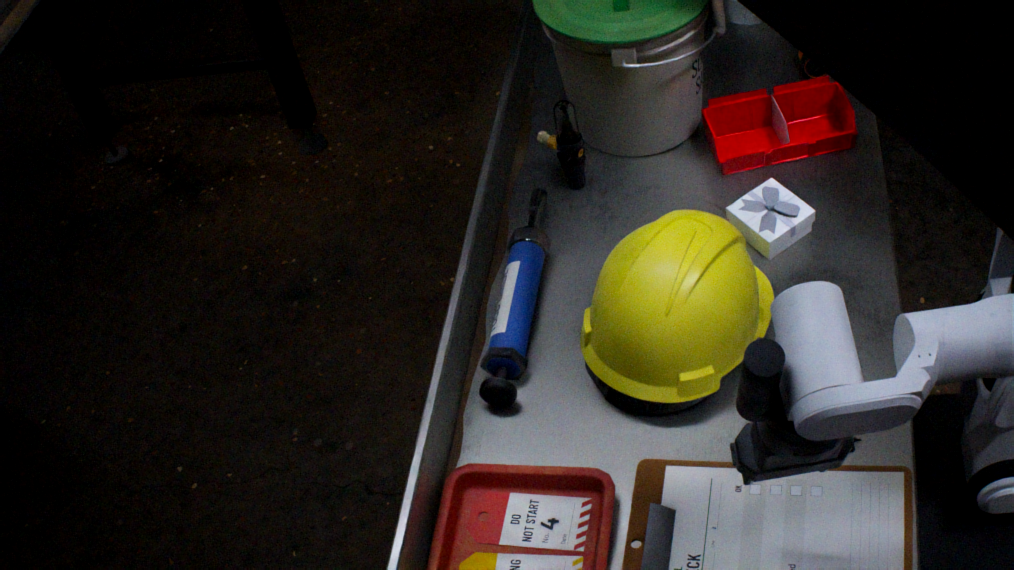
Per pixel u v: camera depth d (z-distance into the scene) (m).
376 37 3.492
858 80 0.106
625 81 1.472
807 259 1.399
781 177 1.512
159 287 2.859
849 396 0.804
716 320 1.205
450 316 1.322
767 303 1.344
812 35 0.103
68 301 2.892
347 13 3.634
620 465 1.239
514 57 1.665
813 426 0.818
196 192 3.111
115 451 2.488
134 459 2.462
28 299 2.932
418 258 2.755
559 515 1.203
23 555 2.309
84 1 4.168
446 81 3.251
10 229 3.182
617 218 1.513
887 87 0.106
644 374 1.233
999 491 1.669
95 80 3.044
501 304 1.380
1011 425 1.510
